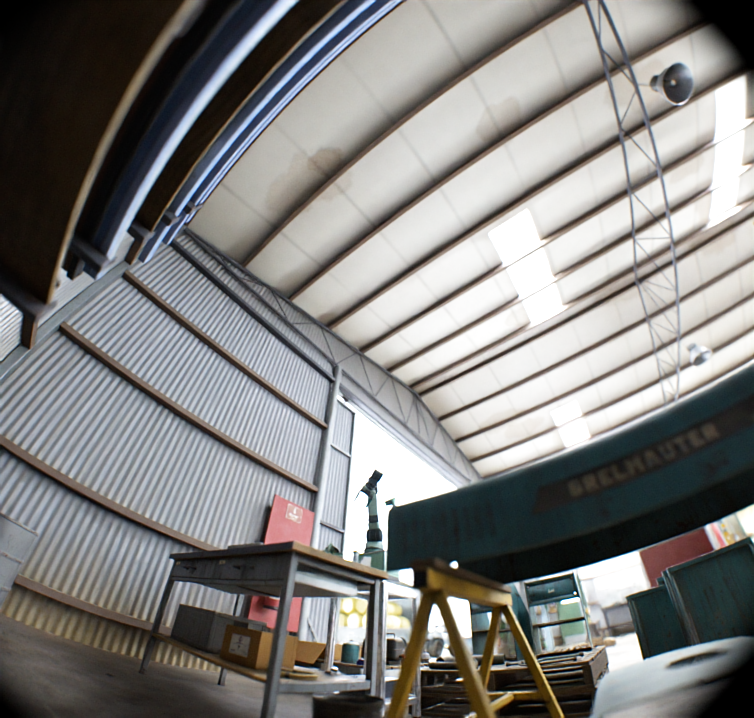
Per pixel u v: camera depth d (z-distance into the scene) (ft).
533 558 3.836
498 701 2.491
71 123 1.448
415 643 2.314
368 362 24.216
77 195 1.802
